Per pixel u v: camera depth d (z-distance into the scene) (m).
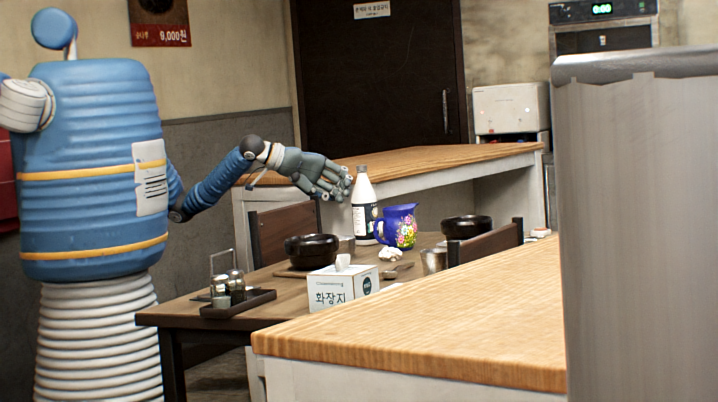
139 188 3.106
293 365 1.373
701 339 0.191
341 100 5.630
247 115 5.393
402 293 1.574
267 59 5.576
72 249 3.042
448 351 1.224
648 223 0.193
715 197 0.187
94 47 4.433
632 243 0.196
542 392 1.154
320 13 5.622
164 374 2.567
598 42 4.885
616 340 0.201
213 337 2.502
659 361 0.195
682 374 0.193
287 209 3.337
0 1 3.993
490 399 1.196
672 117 0.189
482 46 5.245
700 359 0.191
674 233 0.191
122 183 3.063
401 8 5.410
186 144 4.958
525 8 5.123
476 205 4.731
